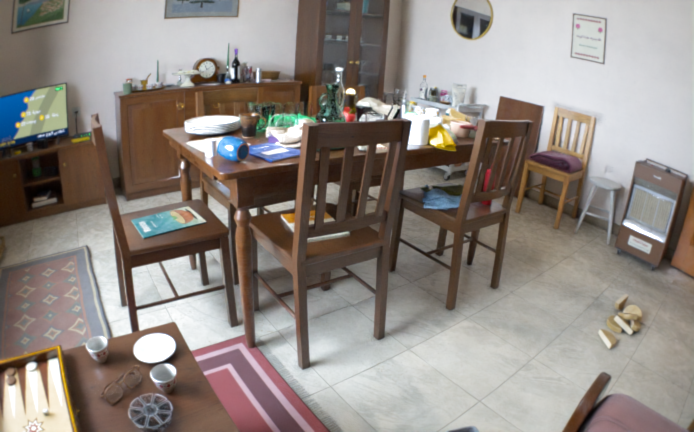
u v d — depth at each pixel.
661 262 2.590
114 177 3.291
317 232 1.399
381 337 1.759
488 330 1.845
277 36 3.763
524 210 3.415
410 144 1.788
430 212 1.998
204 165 1.368
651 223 2.410
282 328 1.787
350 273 1.860
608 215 3.100
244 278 1.490
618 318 1.805
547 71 3.285
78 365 0.836
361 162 1.647
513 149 3.701
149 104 2.861
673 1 2.063
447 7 3.987
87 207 2.873
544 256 2.599
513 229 3.000
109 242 2.372
